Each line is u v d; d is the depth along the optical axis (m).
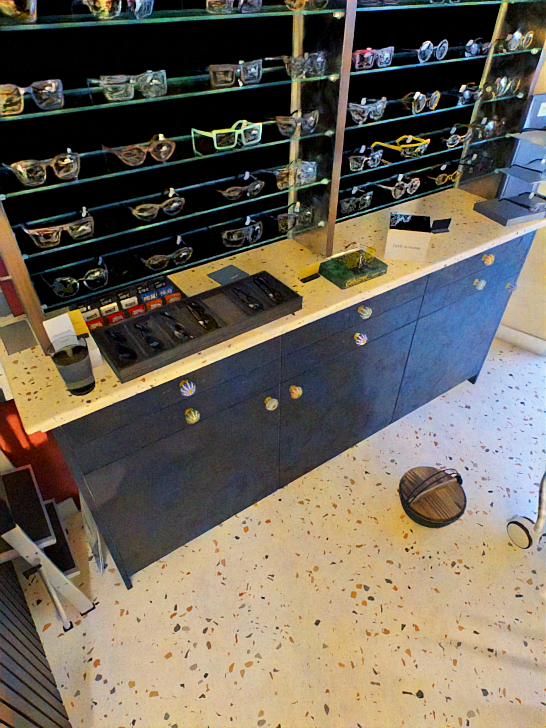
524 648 1.486
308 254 1.550
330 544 1.750
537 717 1.350
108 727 1.330
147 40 1.062
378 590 1.622
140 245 1.333
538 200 1.832
